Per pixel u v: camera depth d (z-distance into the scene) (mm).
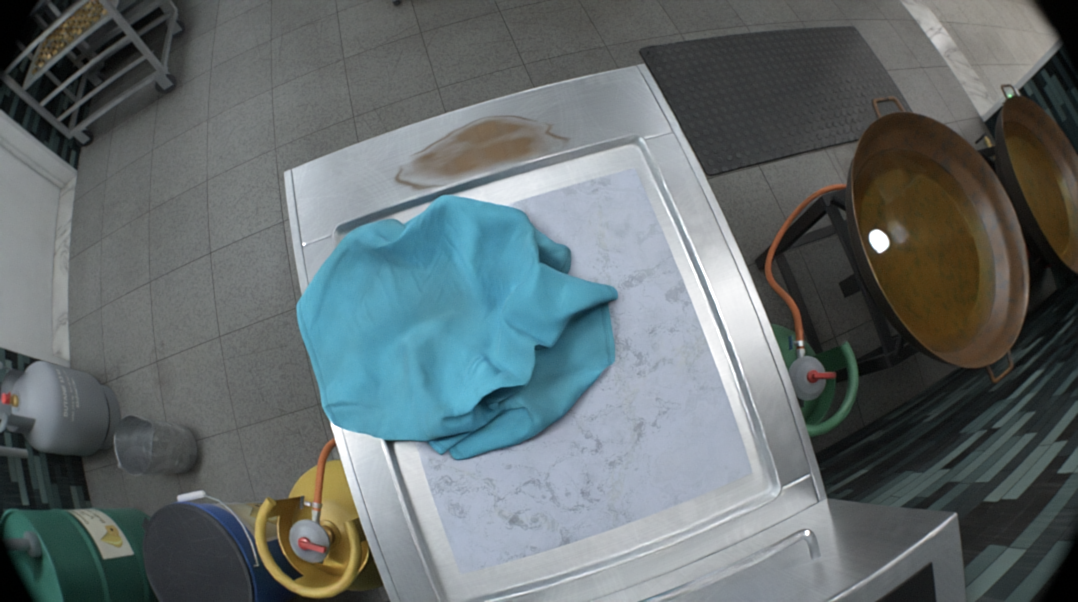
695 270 589
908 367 1428
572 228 604
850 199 908
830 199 1068
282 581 778
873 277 861
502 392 531
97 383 1317
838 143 1619
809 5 1819
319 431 1407
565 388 546
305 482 998
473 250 569
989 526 413
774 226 1548
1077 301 1052
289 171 632
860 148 981
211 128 1681
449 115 647
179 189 1618
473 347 556
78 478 1296
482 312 577
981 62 1807
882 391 1412
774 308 1483
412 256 565
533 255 555
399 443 547
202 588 862
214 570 875
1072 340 783
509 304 550
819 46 1739
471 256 569
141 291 1520
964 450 707
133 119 1725
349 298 573
